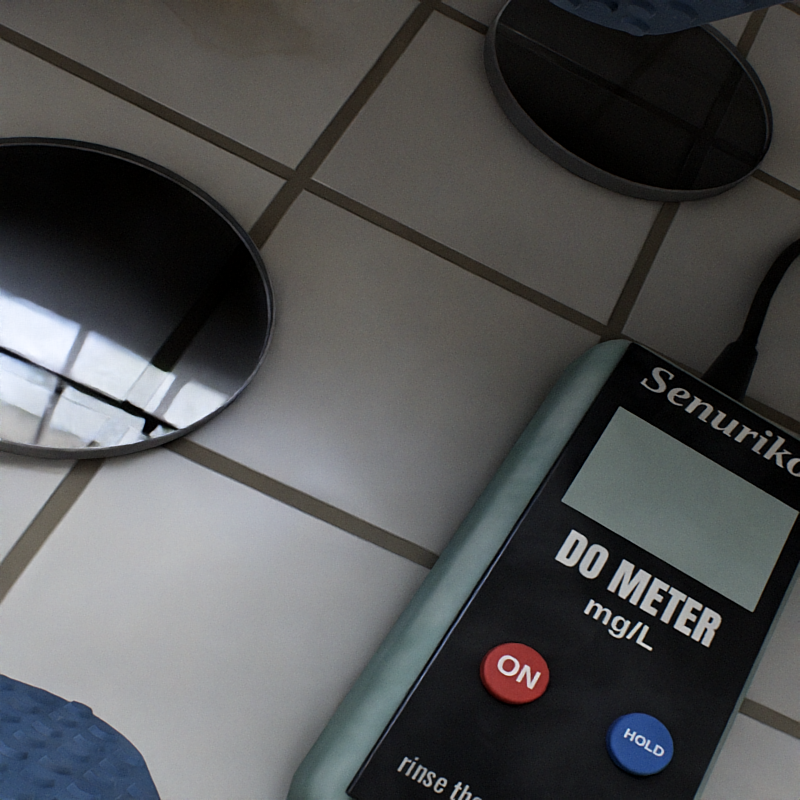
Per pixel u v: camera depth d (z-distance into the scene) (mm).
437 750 251
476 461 323
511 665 263
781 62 445
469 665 262
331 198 347
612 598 281
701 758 271
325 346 323
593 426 302
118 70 342
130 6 354
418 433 321
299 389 315
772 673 324
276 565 291
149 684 268
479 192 366
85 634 268
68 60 337
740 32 445
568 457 295
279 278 328
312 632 286
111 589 275
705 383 326
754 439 318
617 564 286
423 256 348
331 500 303
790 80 442
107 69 341
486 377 336
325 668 283
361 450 313
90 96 334
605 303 363
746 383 342
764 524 306
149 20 354
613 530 290
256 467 301
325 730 264
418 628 269
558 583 278
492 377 337
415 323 337
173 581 281
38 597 269
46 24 341
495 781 252
